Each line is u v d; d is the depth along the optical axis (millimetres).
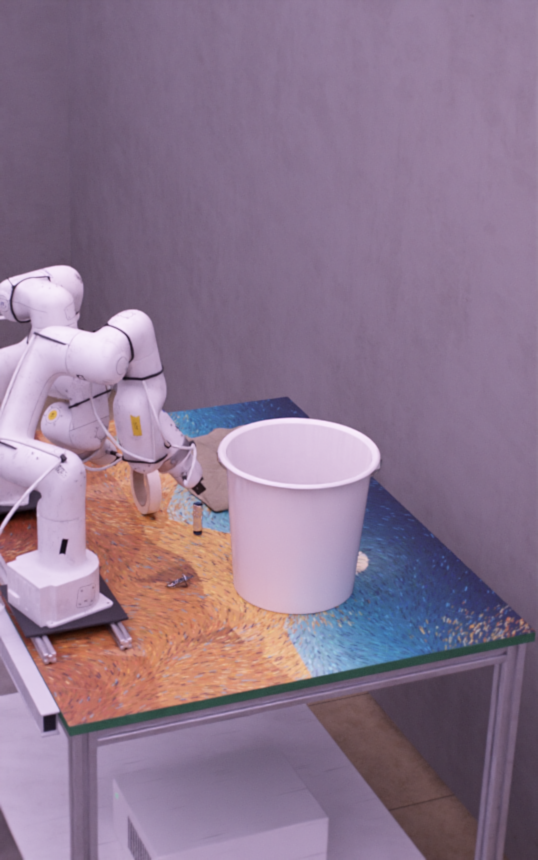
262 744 3685
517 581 3516
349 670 2790
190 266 5112
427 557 3148
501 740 3002
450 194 3560
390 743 4102
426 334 3746
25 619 2852
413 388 3840
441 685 3911
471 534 3676
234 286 4794
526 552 3465
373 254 3939
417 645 2864
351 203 4012
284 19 4228
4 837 3736
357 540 2950
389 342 3923
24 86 5987
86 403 2980
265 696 2757
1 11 5851
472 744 3806
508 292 3393
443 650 2852
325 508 2849
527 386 3373
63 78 6030
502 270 3403
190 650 2829
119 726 2667
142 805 3271
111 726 2649
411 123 3679
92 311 6148
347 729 4150
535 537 3424
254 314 4681
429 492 3836
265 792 3321
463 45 3427
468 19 3395
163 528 3222
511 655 2930
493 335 3472
